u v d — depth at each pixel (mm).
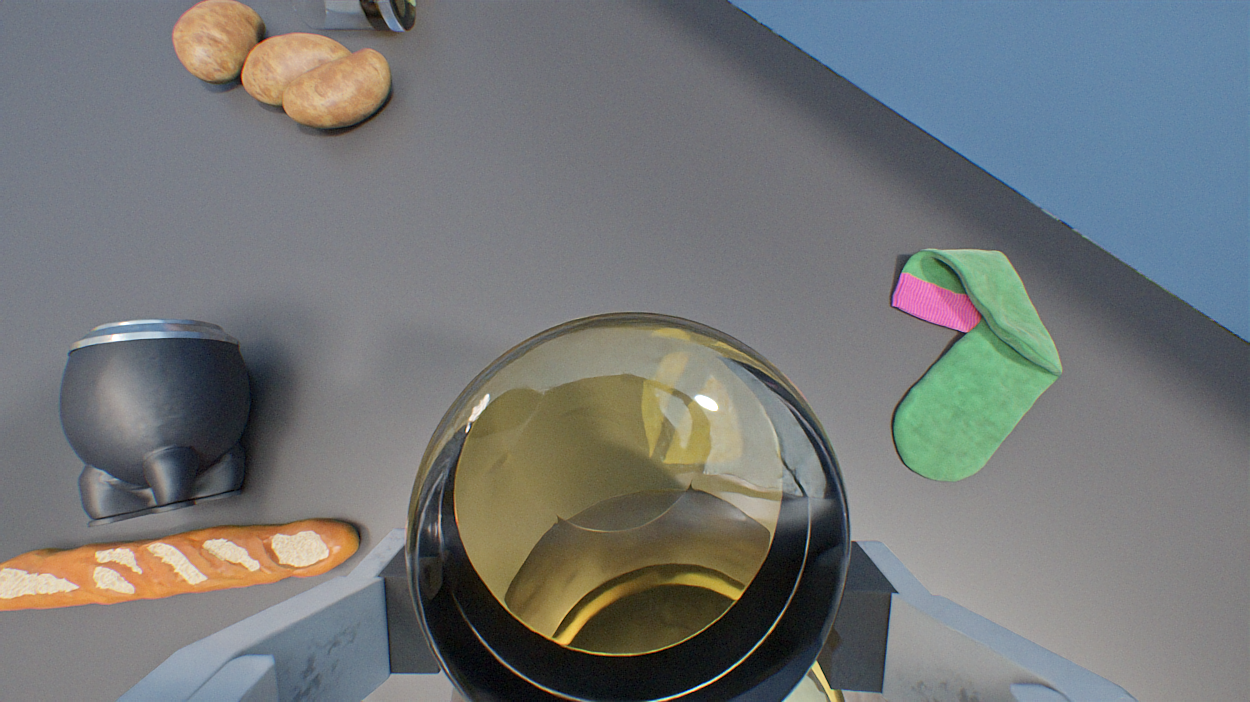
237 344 355
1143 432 353
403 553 81
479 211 439
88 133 485
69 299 416
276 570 312
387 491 350
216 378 322
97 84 510
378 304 407
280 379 384
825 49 484
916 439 348
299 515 346
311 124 452
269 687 56
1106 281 398
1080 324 385
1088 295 394
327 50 463
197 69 467
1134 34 315
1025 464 347
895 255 412
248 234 436
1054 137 385
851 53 466
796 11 481
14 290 420
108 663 315
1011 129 404
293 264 423
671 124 472
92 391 285
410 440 364
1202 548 325
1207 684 297
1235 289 361
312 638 66
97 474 292
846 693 164
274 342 396
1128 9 310
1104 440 352
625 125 473
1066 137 379
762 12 511
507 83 497
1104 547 326
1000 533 331
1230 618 310
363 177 457
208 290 416
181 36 458
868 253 414
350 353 391
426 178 455
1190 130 324
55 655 318
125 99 501
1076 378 369
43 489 357
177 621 323
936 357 378
